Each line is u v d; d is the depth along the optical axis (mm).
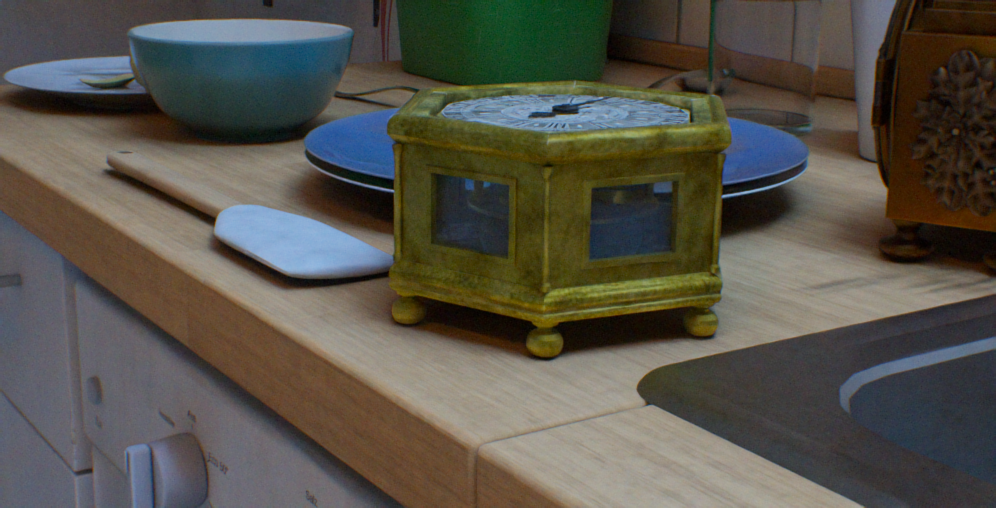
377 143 778
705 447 417
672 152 489
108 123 943
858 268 613
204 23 948
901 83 606
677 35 1253
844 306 558
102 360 803
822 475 393
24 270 907
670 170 494
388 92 1094
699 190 501
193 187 701
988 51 585
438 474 439
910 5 612
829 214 711
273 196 735
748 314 546
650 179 491
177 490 675
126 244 665
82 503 877
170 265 618
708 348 505
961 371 506
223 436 659
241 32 957
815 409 442
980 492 384
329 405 500
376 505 539
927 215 612
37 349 906
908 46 601
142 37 849
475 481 423
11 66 2066
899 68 605
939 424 505
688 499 382
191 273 599
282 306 548
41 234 786
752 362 482
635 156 485
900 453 409
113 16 2130
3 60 2058
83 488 875
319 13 1847
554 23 1121
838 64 1100
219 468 668
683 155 495
